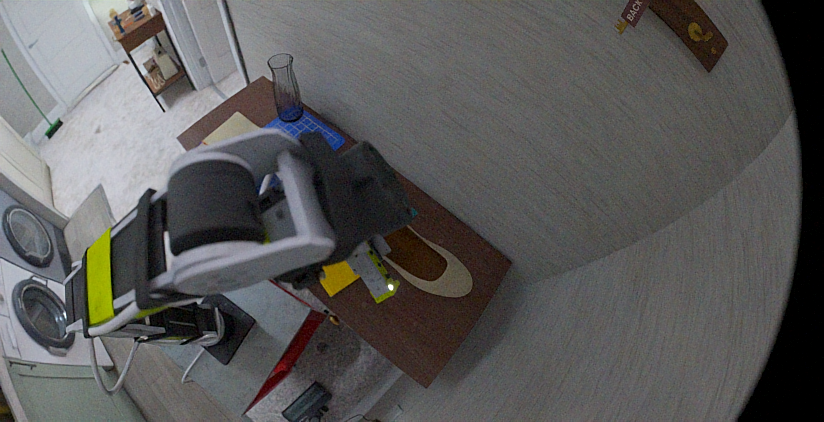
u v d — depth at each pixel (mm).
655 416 82
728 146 105
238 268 117
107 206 1452
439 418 496
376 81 576
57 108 1792
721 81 85
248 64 978
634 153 257
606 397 176
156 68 1837
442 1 340
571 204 406
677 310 150
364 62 558
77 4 1344
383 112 636
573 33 236
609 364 215
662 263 224
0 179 680
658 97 185
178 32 1474
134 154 1668
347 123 785
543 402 279
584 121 301
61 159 1626
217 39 1743
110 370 953
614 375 192
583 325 334
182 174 127
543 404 276
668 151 205
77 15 1430
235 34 872
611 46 205
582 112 296
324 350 1184
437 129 549
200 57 1766
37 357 449
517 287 712
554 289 514
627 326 230
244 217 129
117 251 147
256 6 661
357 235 138
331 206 135
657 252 248
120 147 1697
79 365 699
